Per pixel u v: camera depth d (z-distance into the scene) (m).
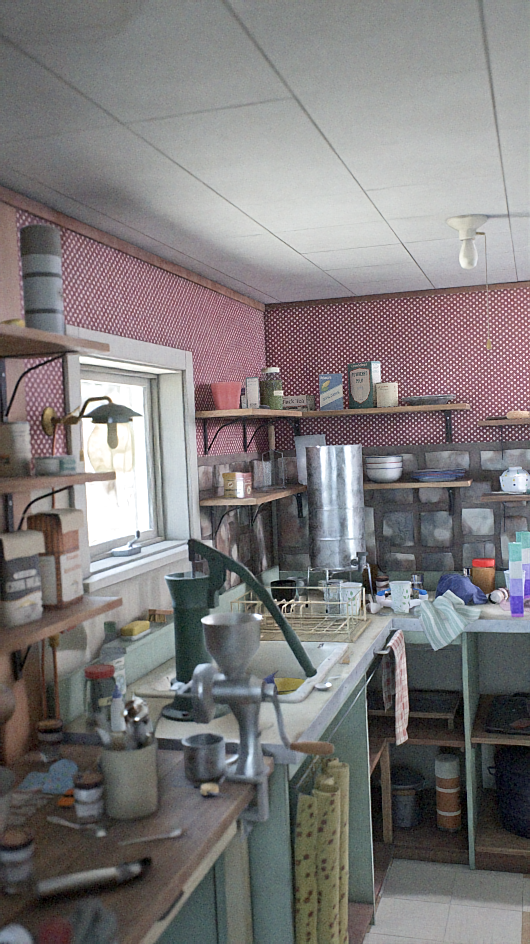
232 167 1.946
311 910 1.991
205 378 3.223
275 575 3.899
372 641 2.890
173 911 1.588
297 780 2.204
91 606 1.917
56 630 1.745
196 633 2.173
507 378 3.662
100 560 2.591
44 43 1.311
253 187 2.108
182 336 3.025
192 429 3.044
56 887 1.350
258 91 1.529
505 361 3.661
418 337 3.755
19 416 2.056
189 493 3.025
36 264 1.869
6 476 1.870
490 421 3.466
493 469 3.685
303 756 2.100
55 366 2.218
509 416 3.513
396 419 3.798
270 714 2.171
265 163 1.928
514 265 3.265
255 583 2.158
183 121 1.654
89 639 2.340
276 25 1.287
